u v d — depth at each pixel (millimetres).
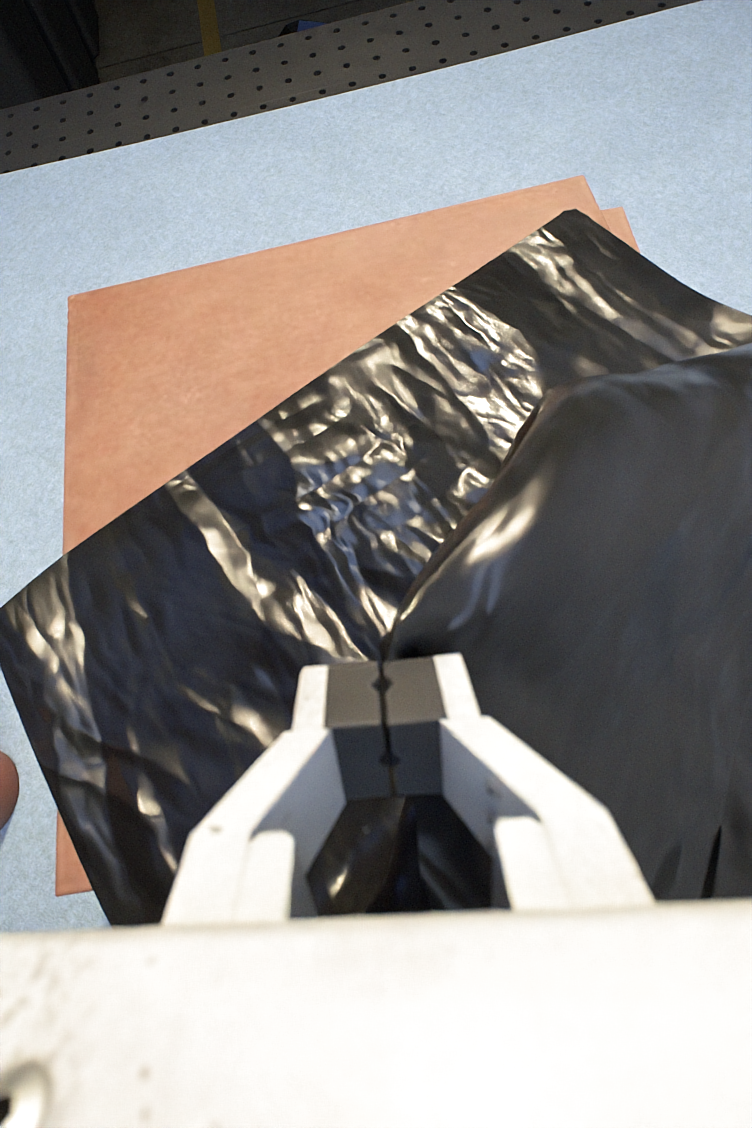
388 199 333
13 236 364
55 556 276
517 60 362
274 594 200
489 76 360
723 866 104
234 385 237
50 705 196
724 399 127
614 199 310
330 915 160
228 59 410
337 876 166
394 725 74
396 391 223
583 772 103
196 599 202
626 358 215
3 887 225
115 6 1984
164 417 236
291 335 243
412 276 246
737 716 118
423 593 93
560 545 101
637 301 223
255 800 63
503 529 100
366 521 205
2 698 253
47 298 340
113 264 343
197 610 201
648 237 298
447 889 98
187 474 223
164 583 206
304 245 261
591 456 108
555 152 329
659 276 226
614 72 346
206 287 259
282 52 403
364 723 74
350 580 198
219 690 190
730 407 126
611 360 216
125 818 179
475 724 70
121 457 232
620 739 108
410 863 131
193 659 194
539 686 104
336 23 407
